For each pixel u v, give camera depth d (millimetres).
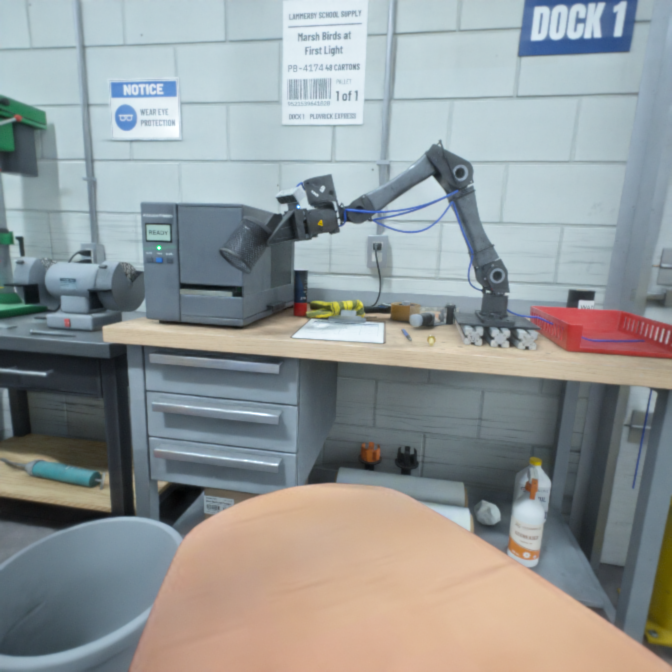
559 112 1410
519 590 275
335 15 1469
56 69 1683
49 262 1452
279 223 955
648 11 1320
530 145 1443
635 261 1394
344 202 1584
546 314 1137
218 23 1546
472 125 1462
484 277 1072
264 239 935
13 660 654
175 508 1822
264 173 1616
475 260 1072
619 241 1444
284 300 1398
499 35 1399
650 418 1461
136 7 1586
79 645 984
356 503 361
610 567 1578
